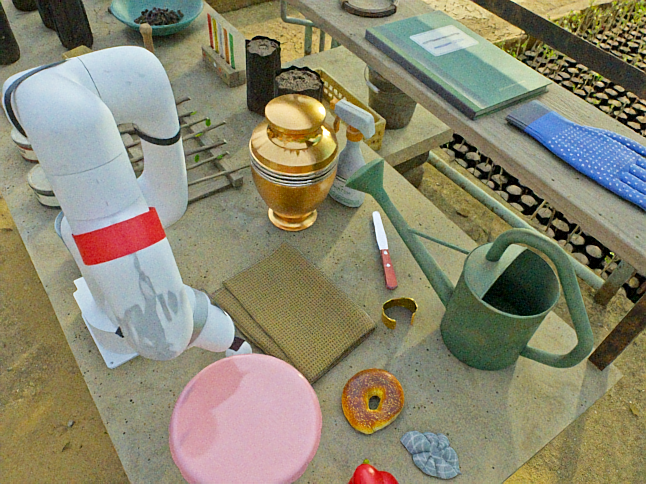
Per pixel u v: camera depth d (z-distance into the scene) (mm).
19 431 1562
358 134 1005
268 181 941
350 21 835
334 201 1140
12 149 1176
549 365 847
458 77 720
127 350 852
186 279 976
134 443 776
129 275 512
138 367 854
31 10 1591
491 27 3468
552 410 856
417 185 2349
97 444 1551
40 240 1013
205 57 1450
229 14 3346
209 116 1307
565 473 1593
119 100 569
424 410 840
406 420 827
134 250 507
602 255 2279
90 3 1646
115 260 504
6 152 1169
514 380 887
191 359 870
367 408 814
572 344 943
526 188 2541
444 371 889
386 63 759
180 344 580
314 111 905
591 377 902
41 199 1051
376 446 797
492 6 793
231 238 1050
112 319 596
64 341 1766
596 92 3146
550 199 614
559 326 968
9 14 1566
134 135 1238
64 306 921
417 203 1155
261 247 1040
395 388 830
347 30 814
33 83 499
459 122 684
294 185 933
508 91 705
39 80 502
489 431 825
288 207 985
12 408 1607
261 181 956
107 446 1549
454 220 2271
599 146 638
